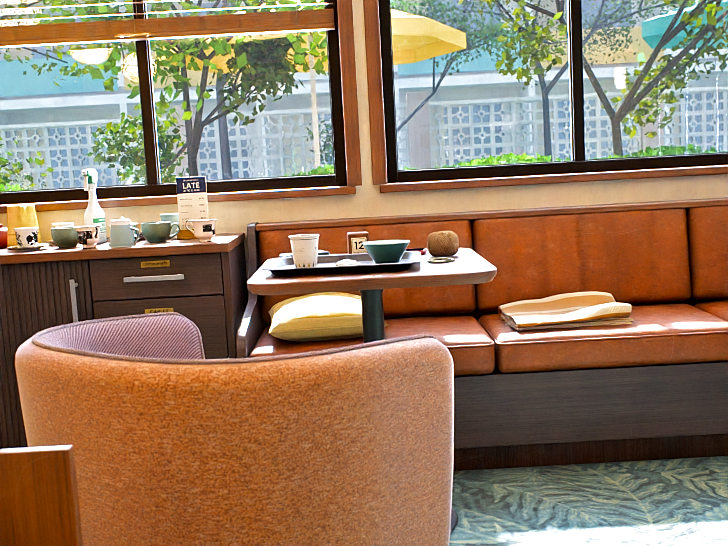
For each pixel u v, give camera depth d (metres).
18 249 3.032
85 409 1.335
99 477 1.346
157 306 3.011
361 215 3.402
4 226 3.394
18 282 2.996
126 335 1.768
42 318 3.012
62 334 1.637
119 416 1.295
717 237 3.264
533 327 2.930
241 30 3.335
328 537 1.333
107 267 2.993
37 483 1.070
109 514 1.350
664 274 3.263
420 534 1.503
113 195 3.483
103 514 1.359
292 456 1.282
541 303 3.121
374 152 3.360
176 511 1.287
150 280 2.956
